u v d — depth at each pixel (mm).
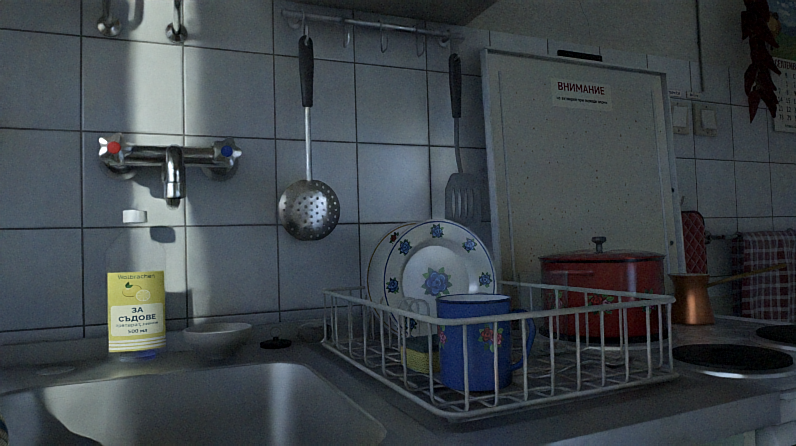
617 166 1187
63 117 829
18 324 795
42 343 795
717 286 1385
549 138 1121
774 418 542
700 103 1389
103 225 845
